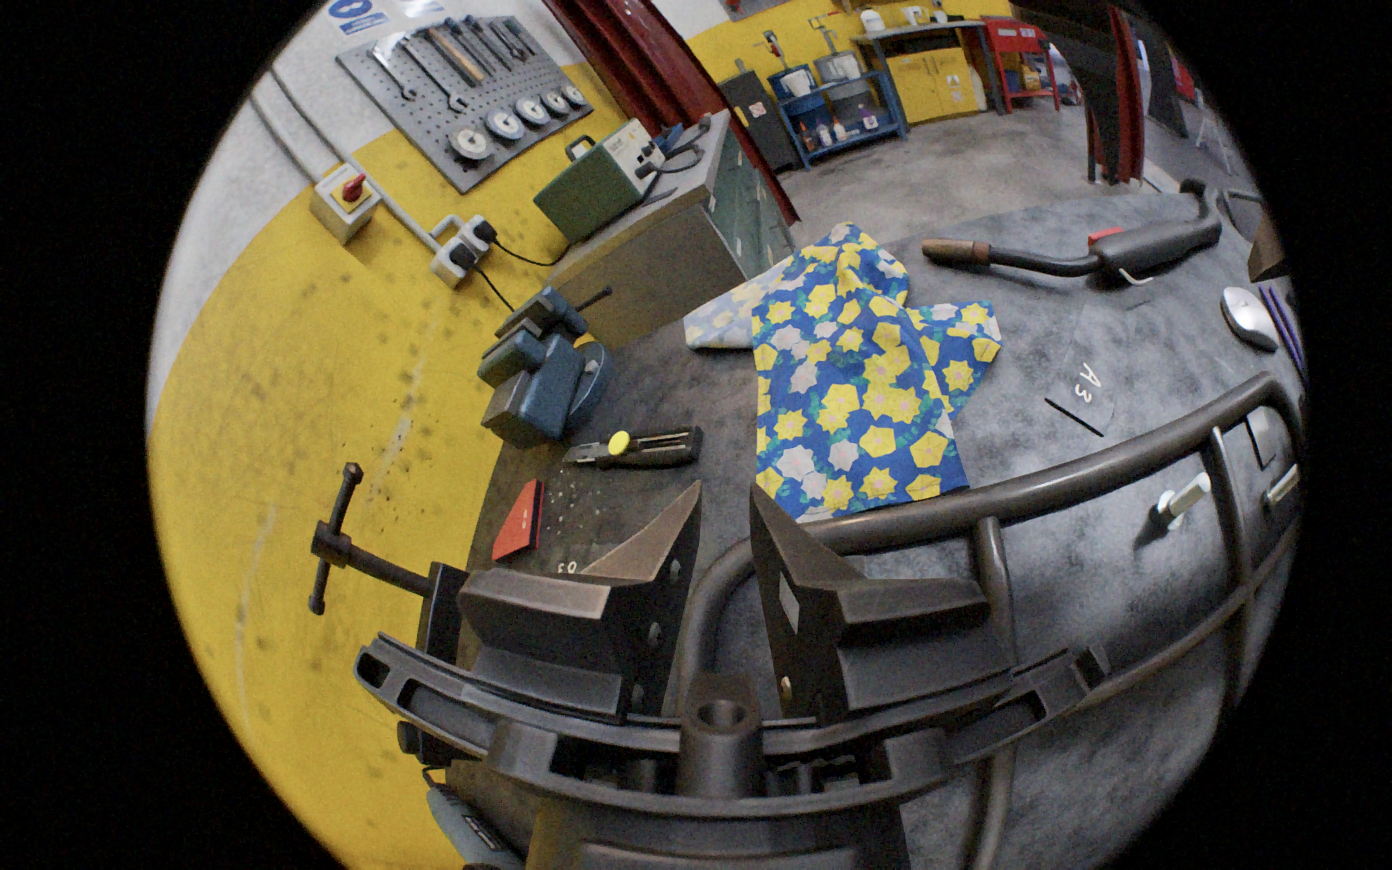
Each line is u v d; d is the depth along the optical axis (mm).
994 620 127
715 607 209
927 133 2002
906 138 2045
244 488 145
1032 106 1606
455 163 515
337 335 321
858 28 1734
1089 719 72
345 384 333
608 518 316
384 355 402
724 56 2121
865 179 1986
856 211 1829
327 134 200
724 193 773
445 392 505
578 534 326
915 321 257
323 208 243
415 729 108
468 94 514
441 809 142
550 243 798
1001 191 1347
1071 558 127
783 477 249
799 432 261
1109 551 114
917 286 275
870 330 245
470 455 531
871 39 1523
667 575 79
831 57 1803
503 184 662
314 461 270
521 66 677
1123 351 146
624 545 81
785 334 308
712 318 393
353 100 229
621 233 646
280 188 152
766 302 331
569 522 342
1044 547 140
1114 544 113
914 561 179
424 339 476
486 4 473
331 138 214
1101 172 970
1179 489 91
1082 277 188
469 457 528
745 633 205
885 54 1687
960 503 163
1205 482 58
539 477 414
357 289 352
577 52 987
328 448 296
